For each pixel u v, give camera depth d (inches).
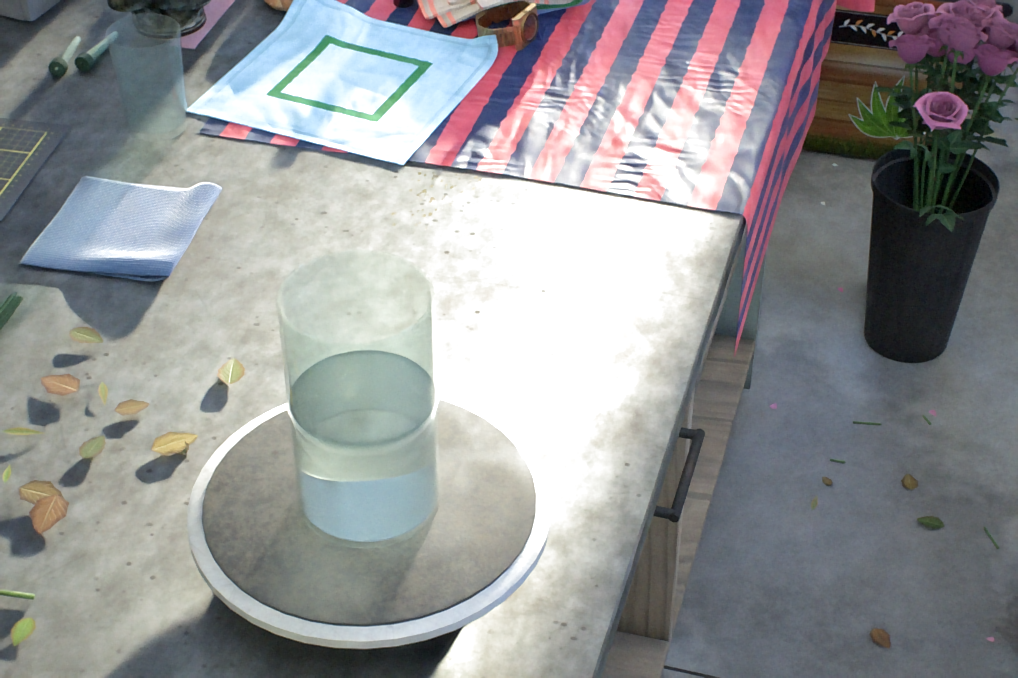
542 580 52.91
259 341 61.70
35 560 53.48
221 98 74.17
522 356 61.11
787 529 103.75
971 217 107.05
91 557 53.59
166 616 51.75
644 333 62.13
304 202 68.35
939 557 102.03
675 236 66.68
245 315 62.84
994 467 107.96
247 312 62.98
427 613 49.50
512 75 75.80
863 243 126.08
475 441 55.05
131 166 70.26
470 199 68.55
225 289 64.02
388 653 50.68
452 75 75.69
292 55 76.97
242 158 70.74
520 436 55.51
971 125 110.56
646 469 56.70
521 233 66.80
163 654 50.62
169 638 51.09
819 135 133.92
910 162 112.91
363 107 73.64
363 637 48.98
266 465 54.17
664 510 61.83
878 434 110.26
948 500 105.70
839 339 117.59
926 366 115.43
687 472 63.32
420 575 50.61
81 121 72.86
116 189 68.61
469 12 78.32
